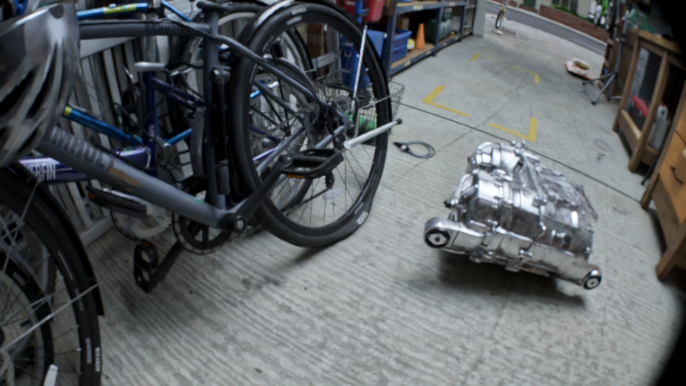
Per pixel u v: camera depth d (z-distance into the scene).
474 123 1.801
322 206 1.199
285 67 1.023
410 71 2.462
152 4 0.649
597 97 2.452
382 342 0.794
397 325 0.833
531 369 0.690
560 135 1.802
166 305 0.847
